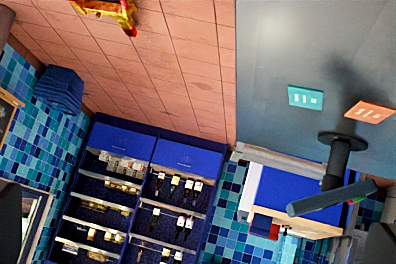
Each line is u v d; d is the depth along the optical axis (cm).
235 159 203.7
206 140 556.4
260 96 82.8
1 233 10.5
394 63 57.4
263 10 53.9
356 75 63.7
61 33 343.7
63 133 518.3
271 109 88.1
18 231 11.7
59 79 428.0
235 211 565.1
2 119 390.9
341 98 73.2
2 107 386.4
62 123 509.3
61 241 542.4
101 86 456.4
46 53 401.5
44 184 504.0
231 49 288.5
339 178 91.4
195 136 558.1
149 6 262.7
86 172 558.7
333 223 287.4
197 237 560.9
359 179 281.3
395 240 10.4
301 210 88.7
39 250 534.6
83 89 487.5
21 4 311.0
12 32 372.1
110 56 363.4
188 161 549.4
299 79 70.5
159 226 568.4
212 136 533.3
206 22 262.5
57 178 533.0
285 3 51.2
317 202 88.7
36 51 403.8
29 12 320.9
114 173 589.4
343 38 55.0
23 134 433.8
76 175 559.0
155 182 581.5
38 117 453.5
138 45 324.8
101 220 577.1
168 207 539.3
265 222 293.5
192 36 285.8
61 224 551.1
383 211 532.8
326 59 61.5
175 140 560.2
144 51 332.8
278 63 67.0
